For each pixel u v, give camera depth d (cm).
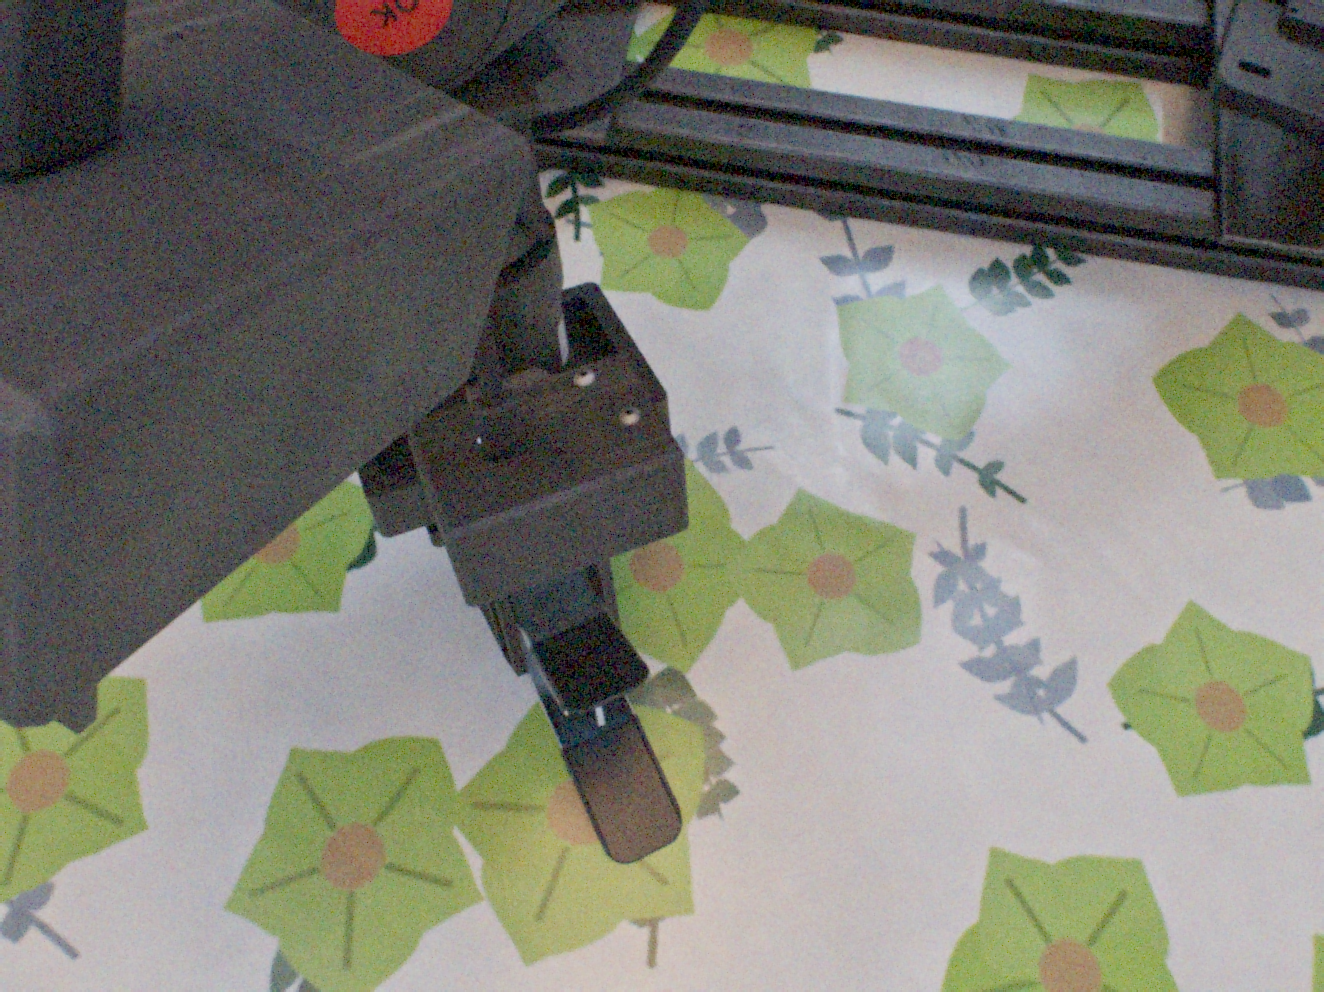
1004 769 46.2
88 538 8.1
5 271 7.8
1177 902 44.3
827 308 54.9
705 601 48.7
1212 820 45.6
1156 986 43.1
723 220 56.8
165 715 46.0
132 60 10.5
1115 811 45.6
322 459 11.1
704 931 43.4
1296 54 54.8
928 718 46.9
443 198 10.7
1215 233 53.6
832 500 50.8
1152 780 46.2
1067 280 56.0
